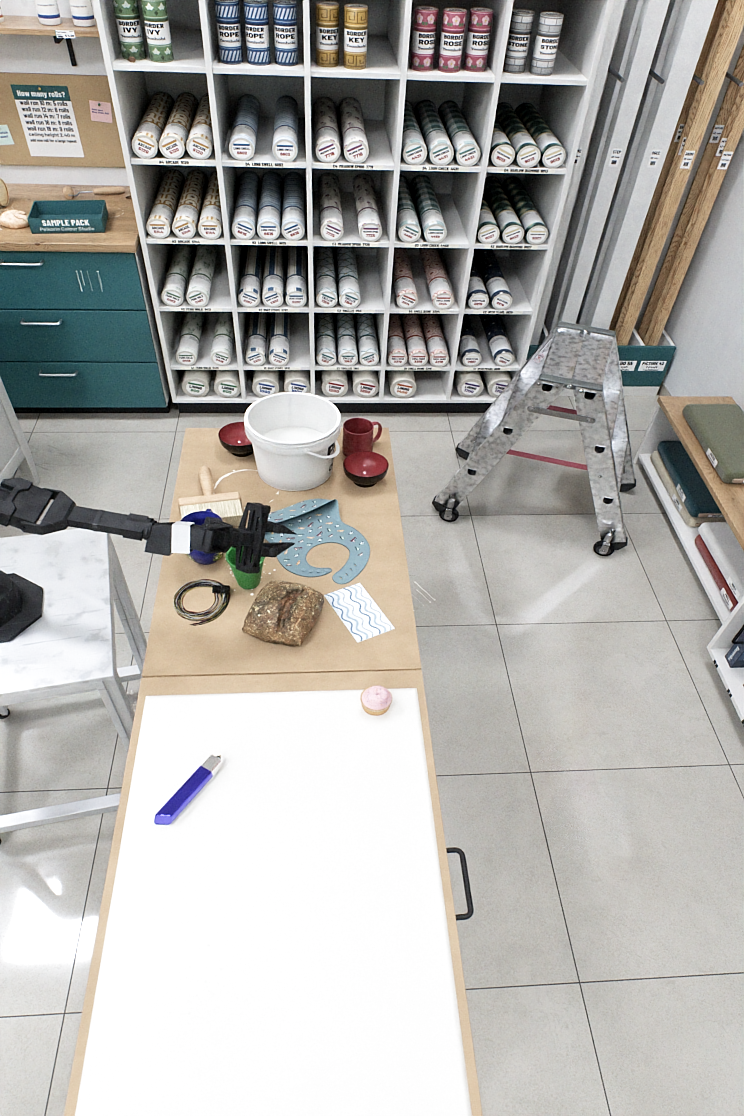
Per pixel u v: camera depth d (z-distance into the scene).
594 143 3.086
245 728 1.490
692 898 2.048
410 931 1.239
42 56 2.790
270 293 3.021
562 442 3.473
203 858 1.307
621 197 3.172
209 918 1.239
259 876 1.290
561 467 3.343
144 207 2.799
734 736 2.412
